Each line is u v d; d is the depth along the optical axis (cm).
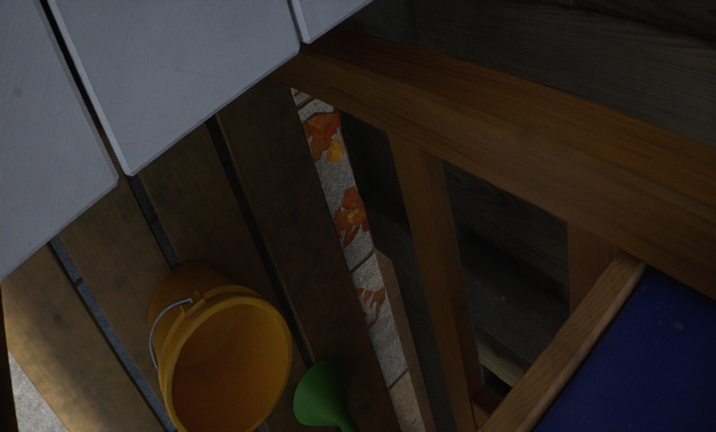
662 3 43.7
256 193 69.1
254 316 66.8
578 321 27.4
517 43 57.0
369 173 103.3
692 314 25.3
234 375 67.4
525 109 32.6
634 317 26.6
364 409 93.1
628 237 27.7
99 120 23.7
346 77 45.3
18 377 72.9
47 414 77.1
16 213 21.7
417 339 122.7
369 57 44.1
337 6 28.7
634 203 26.3
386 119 43.2
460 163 37.8
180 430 56.4
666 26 44.4
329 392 81.3
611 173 26.8
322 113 92.9
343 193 100.4
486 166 35.5
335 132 95.7
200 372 68.1
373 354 90.5
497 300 79.9
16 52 20.1
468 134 35.5
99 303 60.3
